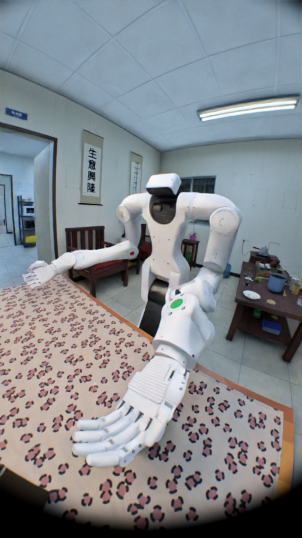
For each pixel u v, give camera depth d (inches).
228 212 17.27
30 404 9.85
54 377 12.96
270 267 73.14
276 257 89.30
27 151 134.34
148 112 77.43
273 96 49.46
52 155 67.34
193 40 33.41
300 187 80.23
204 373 14.73
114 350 17.54
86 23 28.50
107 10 25.12
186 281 26.96
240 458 6.69
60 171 72.05
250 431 8.48
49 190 72.93
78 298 28.12
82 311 24.48
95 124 80.92
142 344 18.83
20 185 151.11
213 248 20.91
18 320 19.97
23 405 9.59
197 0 21.28
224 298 82.05
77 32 31.12
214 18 25.28
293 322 58.47
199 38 32.38
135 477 6.05
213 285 17.68
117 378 13.92
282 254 92.13
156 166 137.93
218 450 7.52
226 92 54.49
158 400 5.87
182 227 23.00
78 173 80.22
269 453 6.53
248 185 100.03
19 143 113.65
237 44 31.68
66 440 7.84
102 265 76.25
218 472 6.06
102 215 99.63
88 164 83.35
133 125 92.76
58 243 78.83
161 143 118.60
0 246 149.59
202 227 125.75
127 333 20.62
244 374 37.34
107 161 93.98
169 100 65.62
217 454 7.25
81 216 87.31
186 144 115.94
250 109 59.80
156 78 51.91
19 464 5.45
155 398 6.07
